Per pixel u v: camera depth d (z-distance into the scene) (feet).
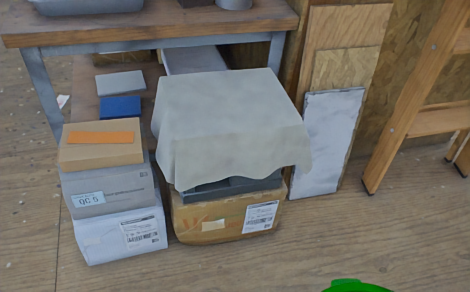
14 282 3.301
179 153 2.502
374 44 3.296
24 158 4.350
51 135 4.655
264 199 3.323
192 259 3.591
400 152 4.923
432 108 3.948
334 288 2.211
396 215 4.165
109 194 2.852
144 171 2.780
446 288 3.578
